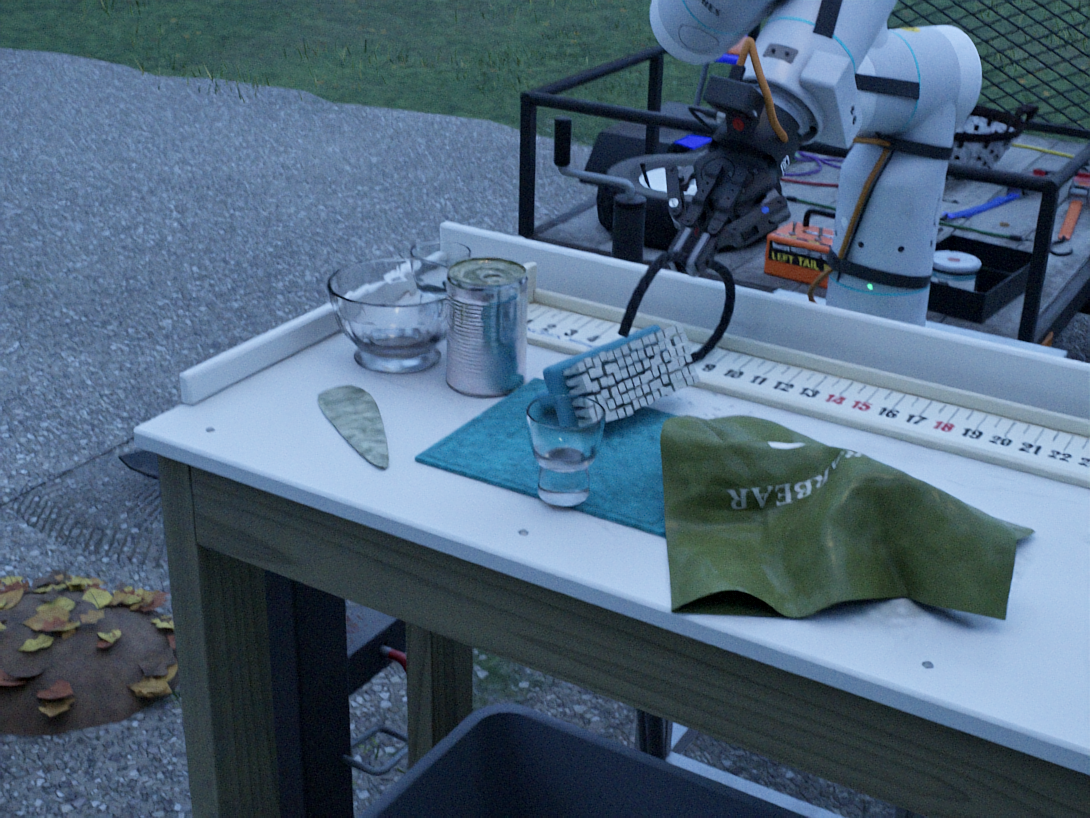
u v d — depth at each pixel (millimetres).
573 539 1147
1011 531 1054
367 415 1326
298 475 1230
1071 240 3314
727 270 1428
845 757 1046
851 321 1422
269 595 1832
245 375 1396
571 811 1749
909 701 983
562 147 2457
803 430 1329
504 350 1358
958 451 1290
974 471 1265
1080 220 3446
